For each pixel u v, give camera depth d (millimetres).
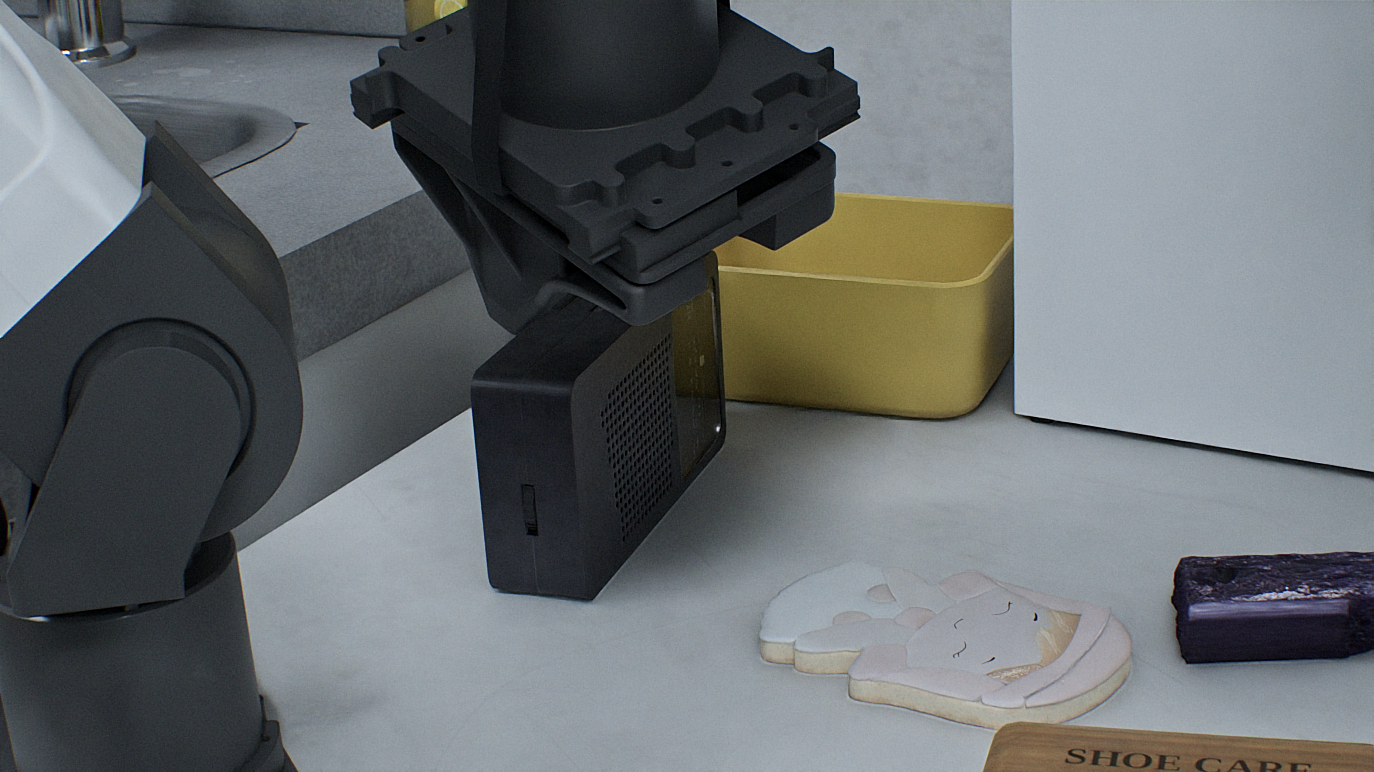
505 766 543
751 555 647
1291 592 559
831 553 645
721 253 812
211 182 511
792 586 608
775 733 552
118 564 462
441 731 560
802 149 503
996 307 732
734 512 675
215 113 926
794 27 950
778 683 575
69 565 460
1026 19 678
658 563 645
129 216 447
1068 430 719
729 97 504
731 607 617
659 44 488
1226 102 653
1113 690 558
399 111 533
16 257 444
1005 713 543
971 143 927
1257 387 678
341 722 566
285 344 463
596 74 487
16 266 445
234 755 506
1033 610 585
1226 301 674
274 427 469
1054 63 678
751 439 727
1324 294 656
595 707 568
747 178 495
